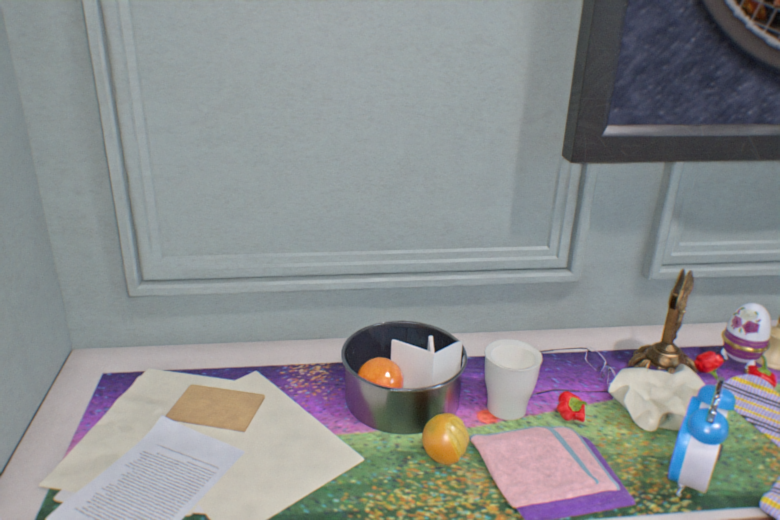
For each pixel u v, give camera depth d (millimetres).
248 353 1160
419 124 1063
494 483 886
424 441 906
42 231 1043
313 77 1013
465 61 1029
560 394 1014
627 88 1003
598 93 984
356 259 1143
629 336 1240
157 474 885
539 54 1037
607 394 1072
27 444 938
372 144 1068
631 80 998
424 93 1042
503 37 1020
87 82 980
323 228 1120
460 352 1017
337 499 854
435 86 1040
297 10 970
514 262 1174
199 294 1119
